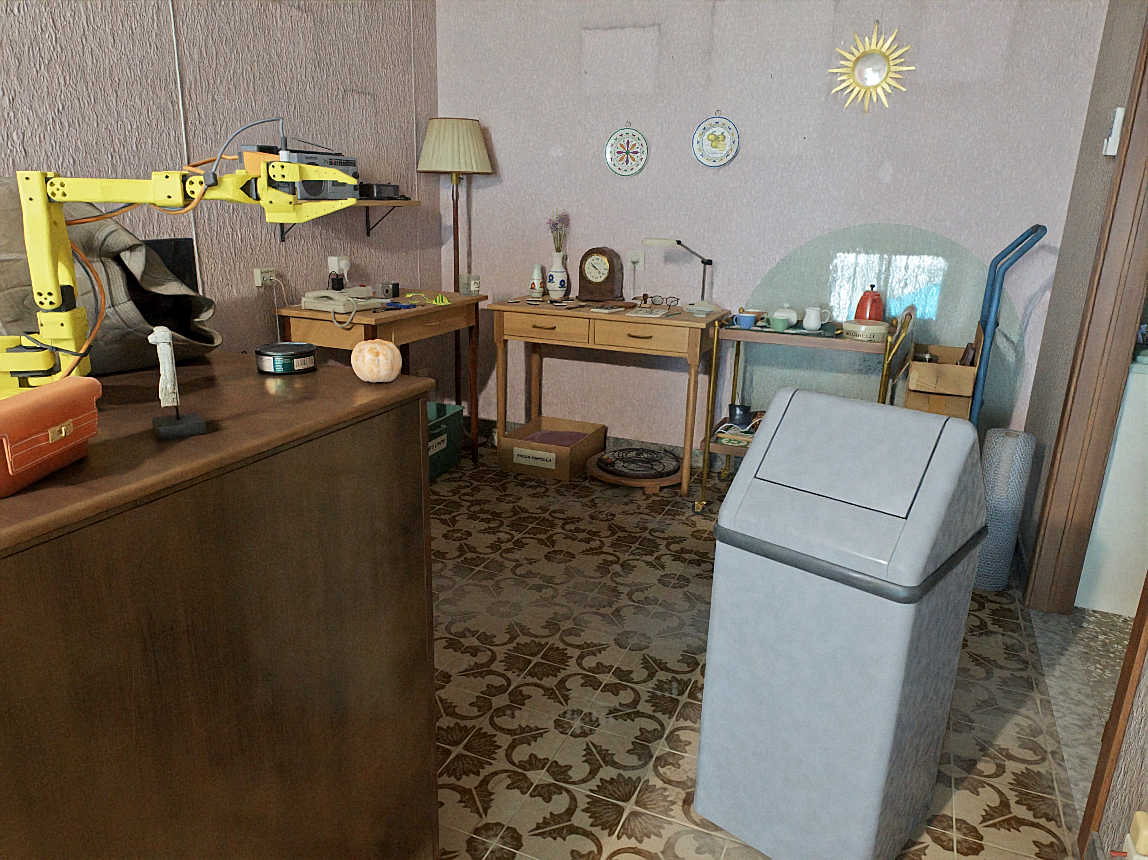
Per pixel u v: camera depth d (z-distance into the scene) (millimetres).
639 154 3411
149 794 790
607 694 1984
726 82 3206
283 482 903
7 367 888
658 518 3070
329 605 1011
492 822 1573
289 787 988
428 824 1337
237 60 2652
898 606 1221
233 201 890
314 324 2895
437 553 2728
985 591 2558
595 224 3576
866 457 1319
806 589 1321
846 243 3183
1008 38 2803
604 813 1603
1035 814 1629
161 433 842
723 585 1433
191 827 848
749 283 3374
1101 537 2398
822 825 1394
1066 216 2862
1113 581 2416
